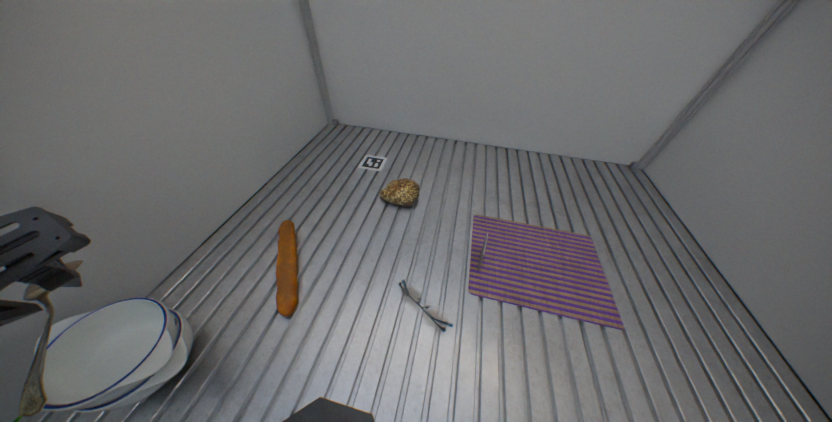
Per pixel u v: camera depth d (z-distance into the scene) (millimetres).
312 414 347
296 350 412
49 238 207
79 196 360
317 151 848
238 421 355
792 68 489
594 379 402
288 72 723
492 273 525
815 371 389
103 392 287
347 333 433
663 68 638
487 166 812
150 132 428
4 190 298
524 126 830
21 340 333
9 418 336
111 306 355
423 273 522
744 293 495
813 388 387
